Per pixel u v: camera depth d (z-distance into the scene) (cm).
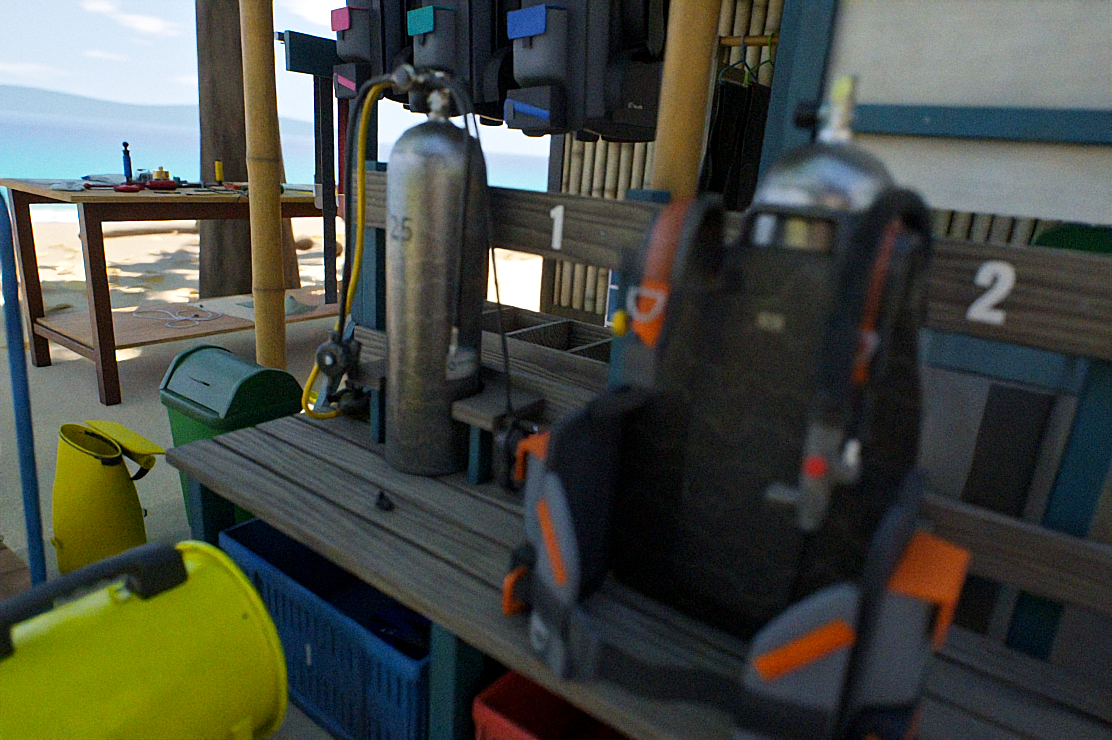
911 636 68.0
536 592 89.8
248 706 108.3
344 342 143.2
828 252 84.4
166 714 97.5
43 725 87.3
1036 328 89.4
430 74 116.0
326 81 225.5
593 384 182.5
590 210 124.3
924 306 77.7
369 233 163.0
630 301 83.3
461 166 122.4
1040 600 97.3
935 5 109.4
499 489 134.8
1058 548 92.6
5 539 184.5
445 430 135.4
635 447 100.7
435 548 113.3
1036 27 102.8
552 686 88.8
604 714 84.5
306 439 150.0
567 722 132.2
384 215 155.2
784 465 87.2
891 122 114.1
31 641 94.3
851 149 85.6
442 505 127.0
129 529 173.2
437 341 129.7
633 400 87.6
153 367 323.7
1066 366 106.2
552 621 86.1
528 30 156.1
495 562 110.8
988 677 95.0
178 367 187.5
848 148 85.6
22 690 88.3
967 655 97.9
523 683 115.2
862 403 71.7
